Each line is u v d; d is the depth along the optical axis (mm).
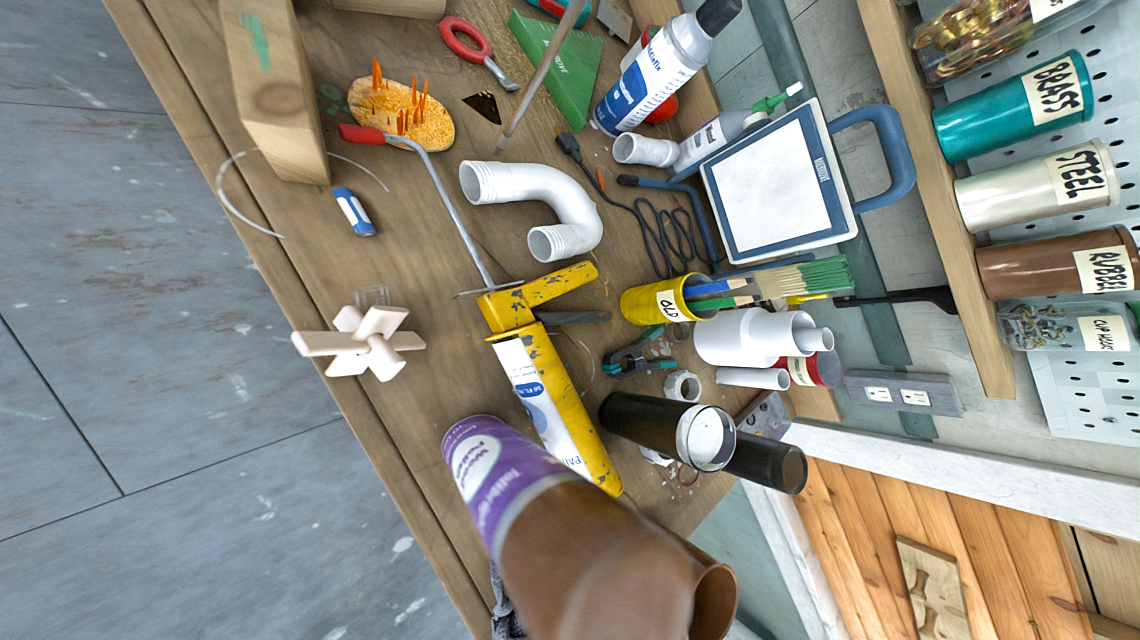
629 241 422
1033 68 247
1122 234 237
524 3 389
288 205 230
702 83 480
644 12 501
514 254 324
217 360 793
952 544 502
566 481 139
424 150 261
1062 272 257
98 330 702
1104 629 429
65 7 752
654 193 469
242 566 760
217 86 219
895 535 569
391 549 922
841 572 697
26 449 630
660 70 335
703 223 507
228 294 823
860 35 354
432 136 286
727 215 378
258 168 224
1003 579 469
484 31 349
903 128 264
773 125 315
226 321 813
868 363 484
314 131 191
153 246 766
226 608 736
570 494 128
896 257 409
